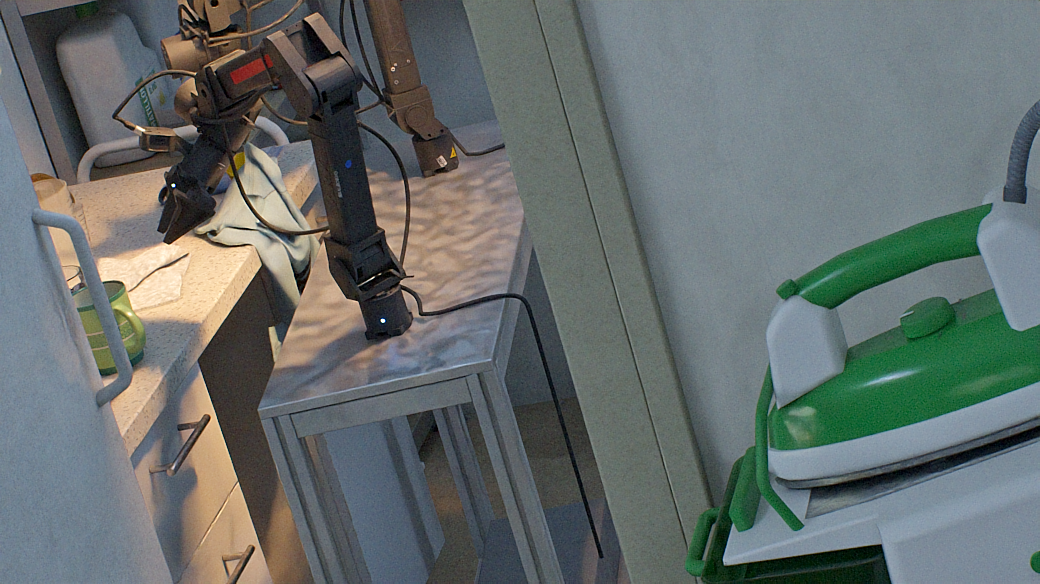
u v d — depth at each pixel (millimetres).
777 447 2073
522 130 2167
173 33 5378
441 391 3839
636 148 2165
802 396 2046
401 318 3977
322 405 3860
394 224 4393
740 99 2133
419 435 5704
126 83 5139
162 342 4203
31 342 3622
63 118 5240
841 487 2052
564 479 5524
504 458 3874
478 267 4132
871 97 2112
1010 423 1978
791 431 2056
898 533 1965
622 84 2146
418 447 5687
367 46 5640
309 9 5632
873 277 1999
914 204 2139
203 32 4360
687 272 2198
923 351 1996
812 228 2163
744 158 2151
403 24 4465
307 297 4207
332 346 4005
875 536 2000
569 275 2208
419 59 5629
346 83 3841
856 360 2027
